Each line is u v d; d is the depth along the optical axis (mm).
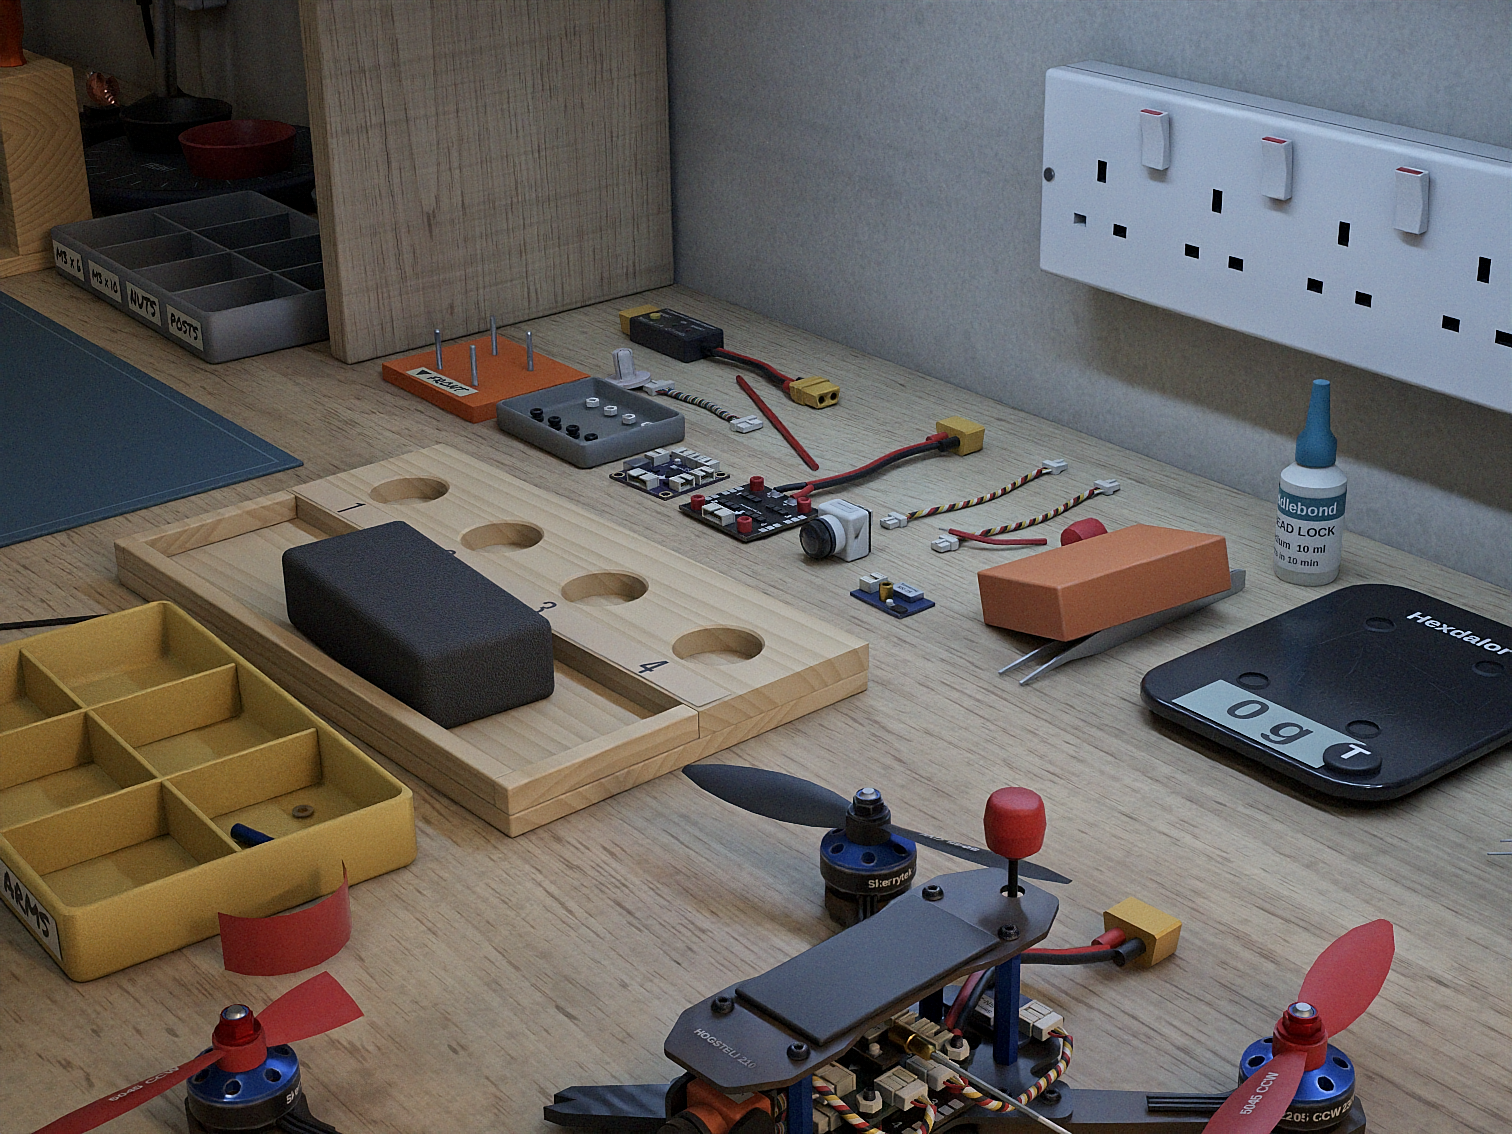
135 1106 565
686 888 703
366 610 797
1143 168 936
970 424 1021
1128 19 959
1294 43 897
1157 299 949
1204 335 972
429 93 1123
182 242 1275
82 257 1250
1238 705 778
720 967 665
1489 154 825
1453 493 894
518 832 732
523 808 730
